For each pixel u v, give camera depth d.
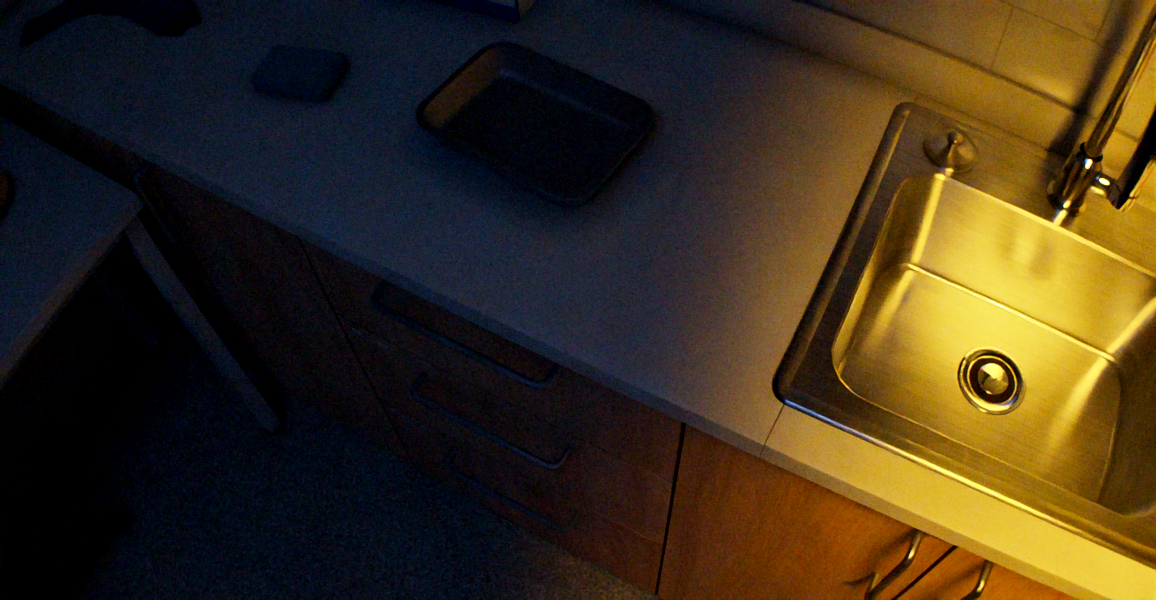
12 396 1.559
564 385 0.946
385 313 0.944
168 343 1.908
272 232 1.050
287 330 1.353
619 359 0.821
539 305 0.856
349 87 1.037
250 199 0.948
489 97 1.008
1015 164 0.932
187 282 1.481
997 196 0.907
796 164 0.941
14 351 1.029
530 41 1.065
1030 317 0.992
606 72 1.029
